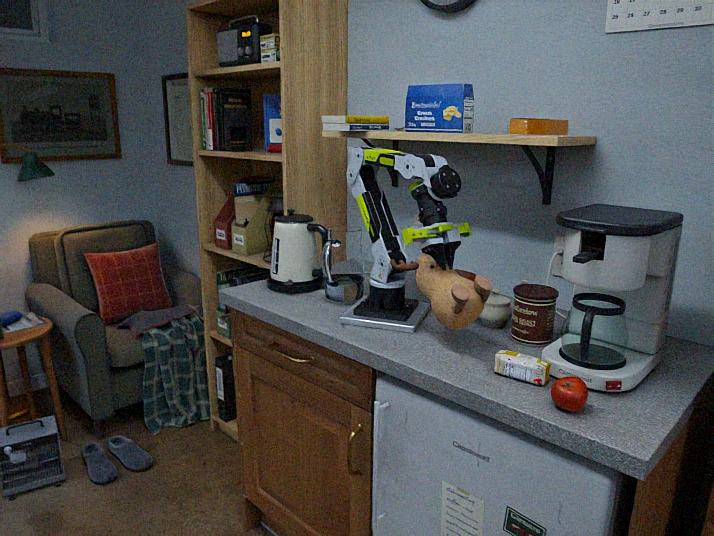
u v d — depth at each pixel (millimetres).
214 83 2229
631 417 960
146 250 2813
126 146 3022
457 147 1683
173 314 2636
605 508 914
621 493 968
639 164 1323
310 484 1574
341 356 1373
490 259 1670
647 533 950
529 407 994
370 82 1883
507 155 1569
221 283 2364
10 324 2325
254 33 1925
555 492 972
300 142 1851
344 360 1367
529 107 1497
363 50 1880
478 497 1100
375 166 1467
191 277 2849
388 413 1244
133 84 2986
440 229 1211
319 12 1807
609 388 1028
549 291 1276
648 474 857
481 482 1088
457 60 1629
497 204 1620
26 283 2778
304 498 1610
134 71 2977
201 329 2642
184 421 2553
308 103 1845
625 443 880
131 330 2543
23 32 2676
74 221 2895
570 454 967
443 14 1634
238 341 1714
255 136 2368
